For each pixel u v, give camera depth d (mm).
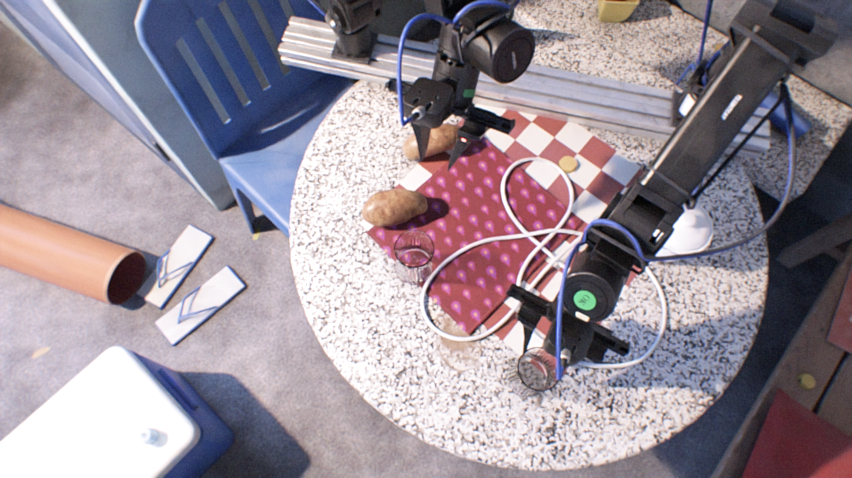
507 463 790
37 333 1559
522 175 959
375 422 1487
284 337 1567
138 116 1299
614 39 1446
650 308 879
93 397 1188
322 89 1371
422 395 822
